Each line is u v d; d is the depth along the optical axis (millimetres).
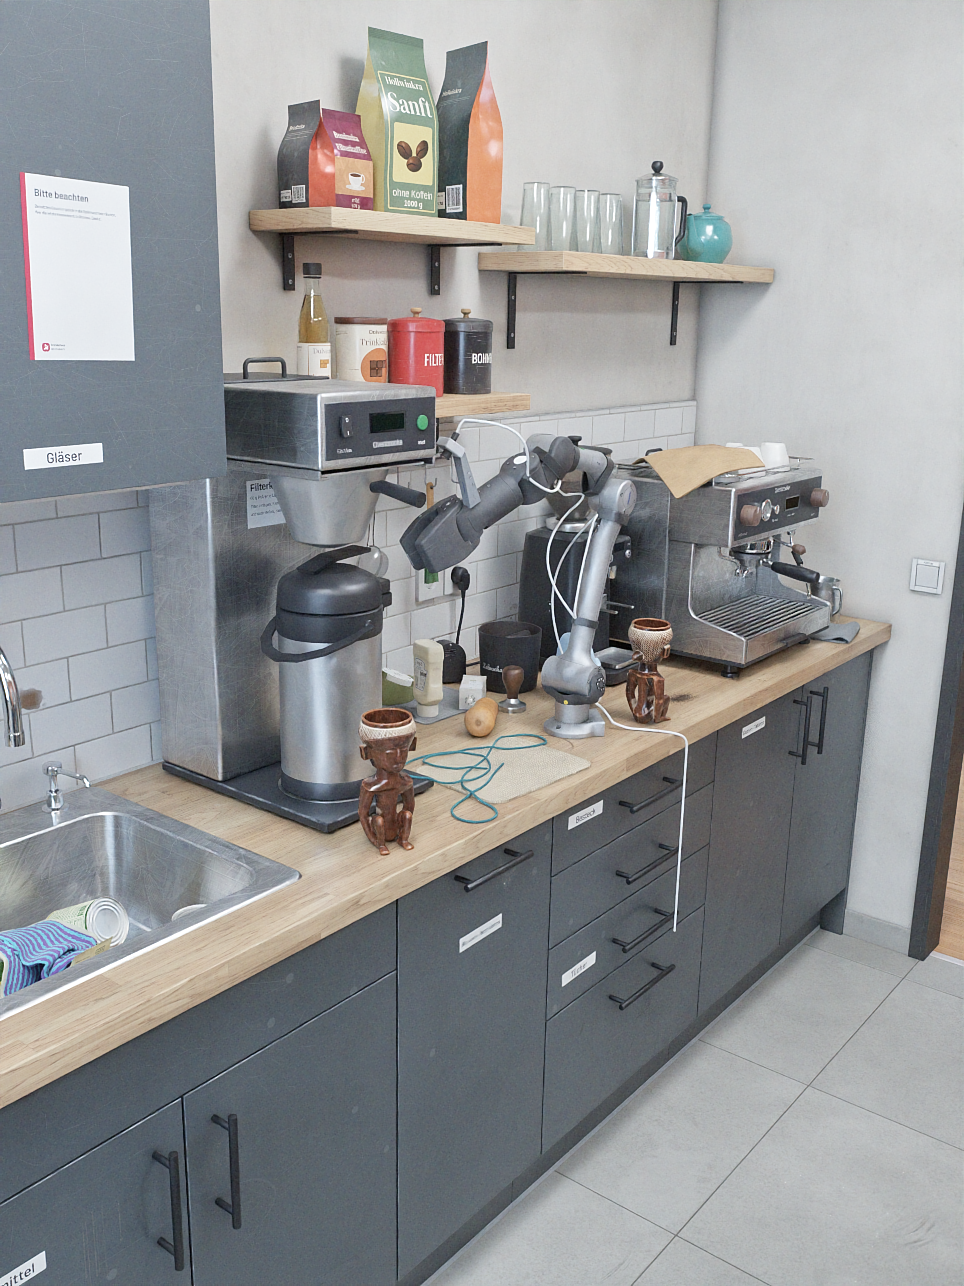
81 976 1442
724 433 3372
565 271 2573
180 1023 1505
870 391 3097
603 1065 2424
